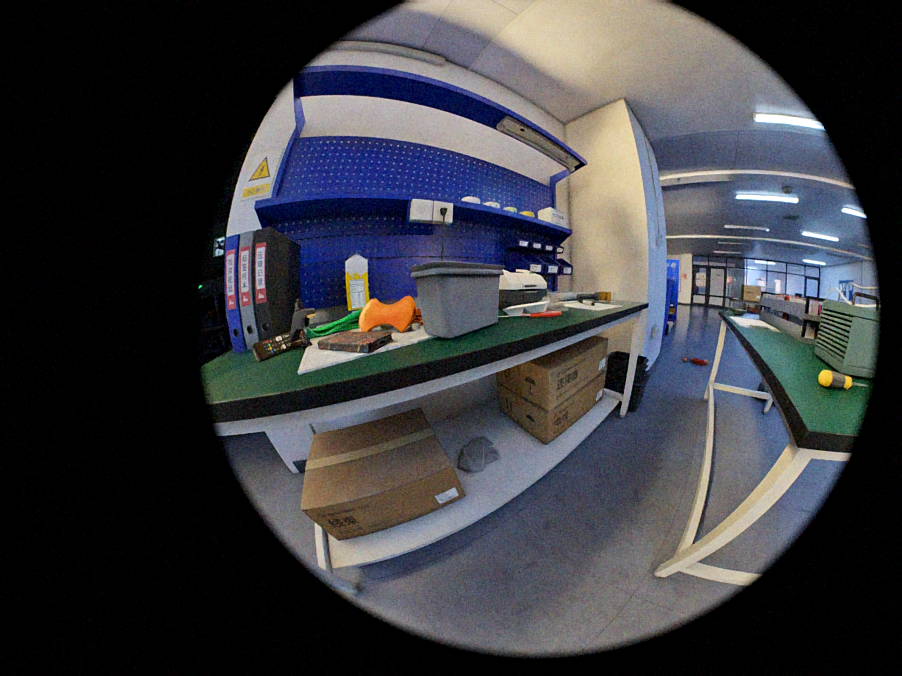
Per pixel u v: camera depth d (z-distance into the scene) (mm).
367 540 187
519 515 523
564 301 1045
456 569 249
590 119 1192
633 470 705
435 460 467
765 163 819
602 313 631
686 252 7456
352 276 491
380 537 223
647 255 1185
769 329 460
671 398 1262
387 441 491
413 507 352
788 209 1266
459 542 364
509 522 487
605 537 393
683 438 828
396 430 561
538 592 196
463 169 843
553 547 377
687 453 709
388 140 517
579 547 368
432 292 313
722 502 344
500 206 1058
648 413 1139
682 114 858
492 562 304
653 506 478
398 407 802
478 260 1019
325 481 220
